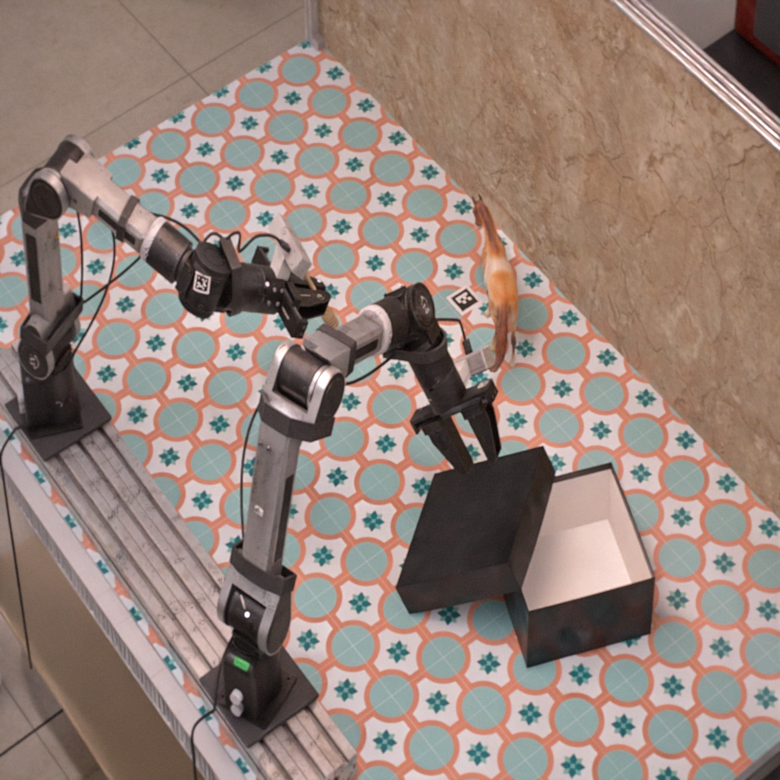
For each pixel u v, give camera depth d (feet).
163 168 13.308
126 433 12.006
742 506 11.625
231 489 11.751
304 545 11.510
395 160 13.319
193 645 10.978
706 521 11.566
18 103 18.304
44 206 10.857
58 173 10.807
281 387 10.184
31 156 17.900
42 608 14.026
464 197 13.110
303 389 10.108
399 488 11.737
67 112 18.225
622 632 11.055
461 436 11.956
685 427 11.970
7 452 11.949
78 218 11.315
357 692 10.934
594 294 12.326
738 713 10.821
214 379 12.241
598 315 12.365
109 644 13.845
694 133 11.051
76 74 18.519
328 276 12.722
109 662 13.759
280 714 10.661
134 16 18.978
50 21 18.956
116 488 11.583
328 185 13.193
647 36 11.104
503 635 11.134
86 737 13.418
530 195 12.536
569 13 11.606
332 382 10.095
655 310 11.874
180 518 11.448
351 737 10.771
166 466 11.857
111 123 18.132
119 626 11.219
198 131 13.508
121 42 18.767
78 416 11.846
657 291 11.797
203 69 18.532
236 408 12.106
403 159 13.323
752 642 11.083
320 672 11.011
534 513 11.068
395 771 10.646
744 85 13.266
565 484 11.359
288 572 10.424
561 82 11.887
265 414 10.101
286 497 10.214
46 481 11.805
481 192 12.976
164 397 12.164
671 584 11.316
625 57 11.322
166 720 11.033
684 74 10.955
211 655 10.908
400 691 10.933
